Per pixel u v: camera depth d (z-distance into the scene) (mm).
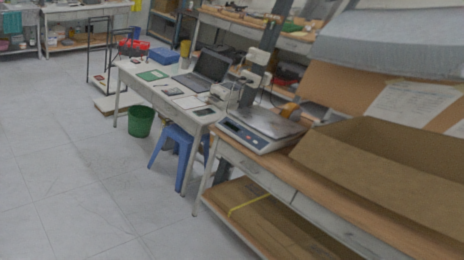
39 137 3162
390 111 1754
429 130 1696
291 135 1720
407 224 1375
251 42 4599
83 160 2860
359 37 1616
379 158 1355
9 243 2110
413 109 1706
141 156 2926
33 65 4801
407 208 1307
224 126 1873
